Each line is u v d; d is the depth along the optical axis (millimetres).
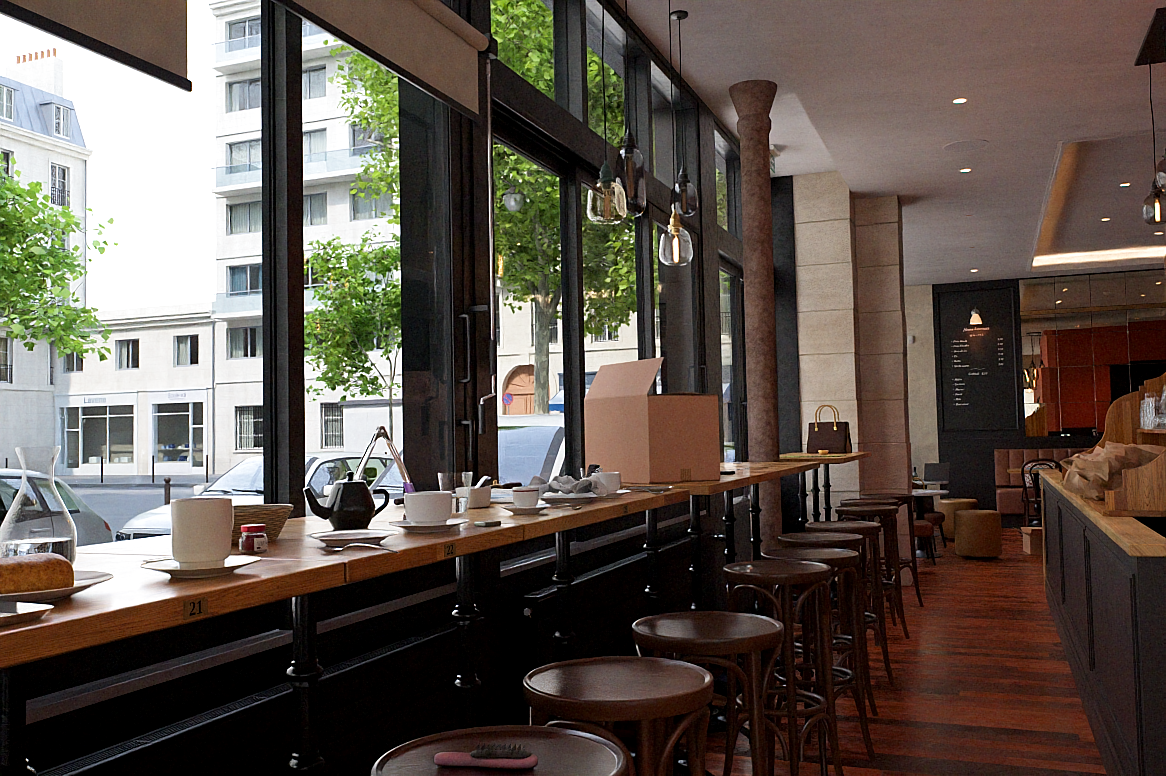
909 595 8017
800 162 8227
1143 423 5770
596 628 4262
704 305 6489
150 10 2115
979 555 10050
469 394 3511
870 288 8720
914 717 4635
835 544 4544
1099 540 3824
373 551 1639
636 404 3702
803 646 4249
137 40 2079
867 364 8697
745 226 6328
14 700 1322
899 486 8566
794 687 3498
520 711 3766
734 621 2683
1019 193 8695
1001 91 6035
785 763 4032
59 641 1046
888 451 8610
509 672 3694
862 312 8740
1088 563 4291
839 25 4998
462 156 3532
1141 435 5755
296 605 1898
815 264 8557
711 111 6858
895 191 8525
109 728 2025
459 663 2482
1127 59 5549
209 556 1371
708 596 5952
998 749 4151
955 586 8421
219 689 2315
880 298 8686
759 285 6263
